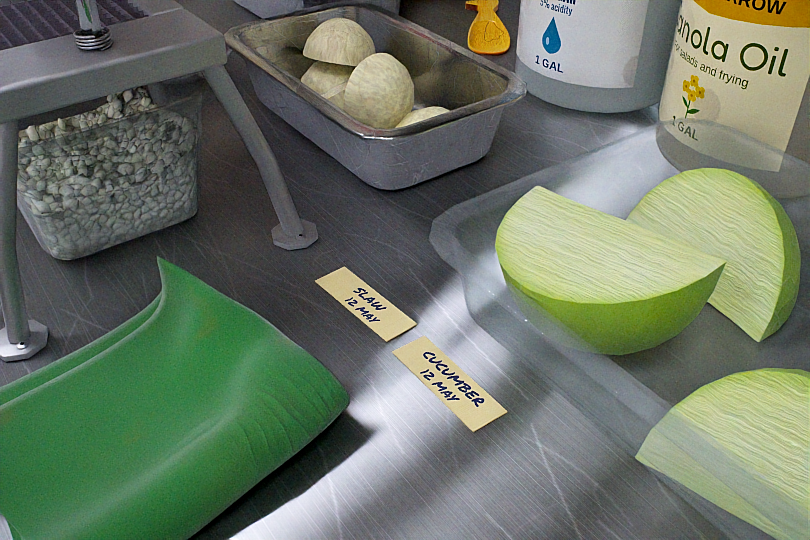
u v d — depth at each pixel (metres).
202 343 0.441
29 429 0.414
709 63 0.567
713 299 0.498
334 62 0.687
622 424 0.424
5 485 0.385
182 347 0.448
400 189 0.612
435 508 0.382
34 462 0.396
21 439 0.408
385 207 0.592
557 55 0.693
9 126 0.422
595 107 0.726
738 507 0.373
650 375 0.453
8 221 0.439
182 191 0.555
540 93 0.749
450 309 0.499
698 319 0.492
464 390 0.442
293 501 0.385
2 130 0.421
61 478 0.388
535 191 0.483
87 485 0.384
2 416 0.421
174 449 0.392
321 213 0.585
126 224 0.543
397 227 0.571
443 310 0.499
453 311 0.498
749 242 0.481
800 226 0.574
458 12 0.922
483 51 0.822
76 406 0.427
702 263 0.403
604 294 0.395
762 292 0.472
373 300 0.504
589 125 0.698
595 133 0.686
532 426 0.423
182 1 0.953
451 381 0.448
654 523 0.375
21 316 0.462
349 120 0.566
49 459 0.398
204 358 0.439
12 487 0.384
